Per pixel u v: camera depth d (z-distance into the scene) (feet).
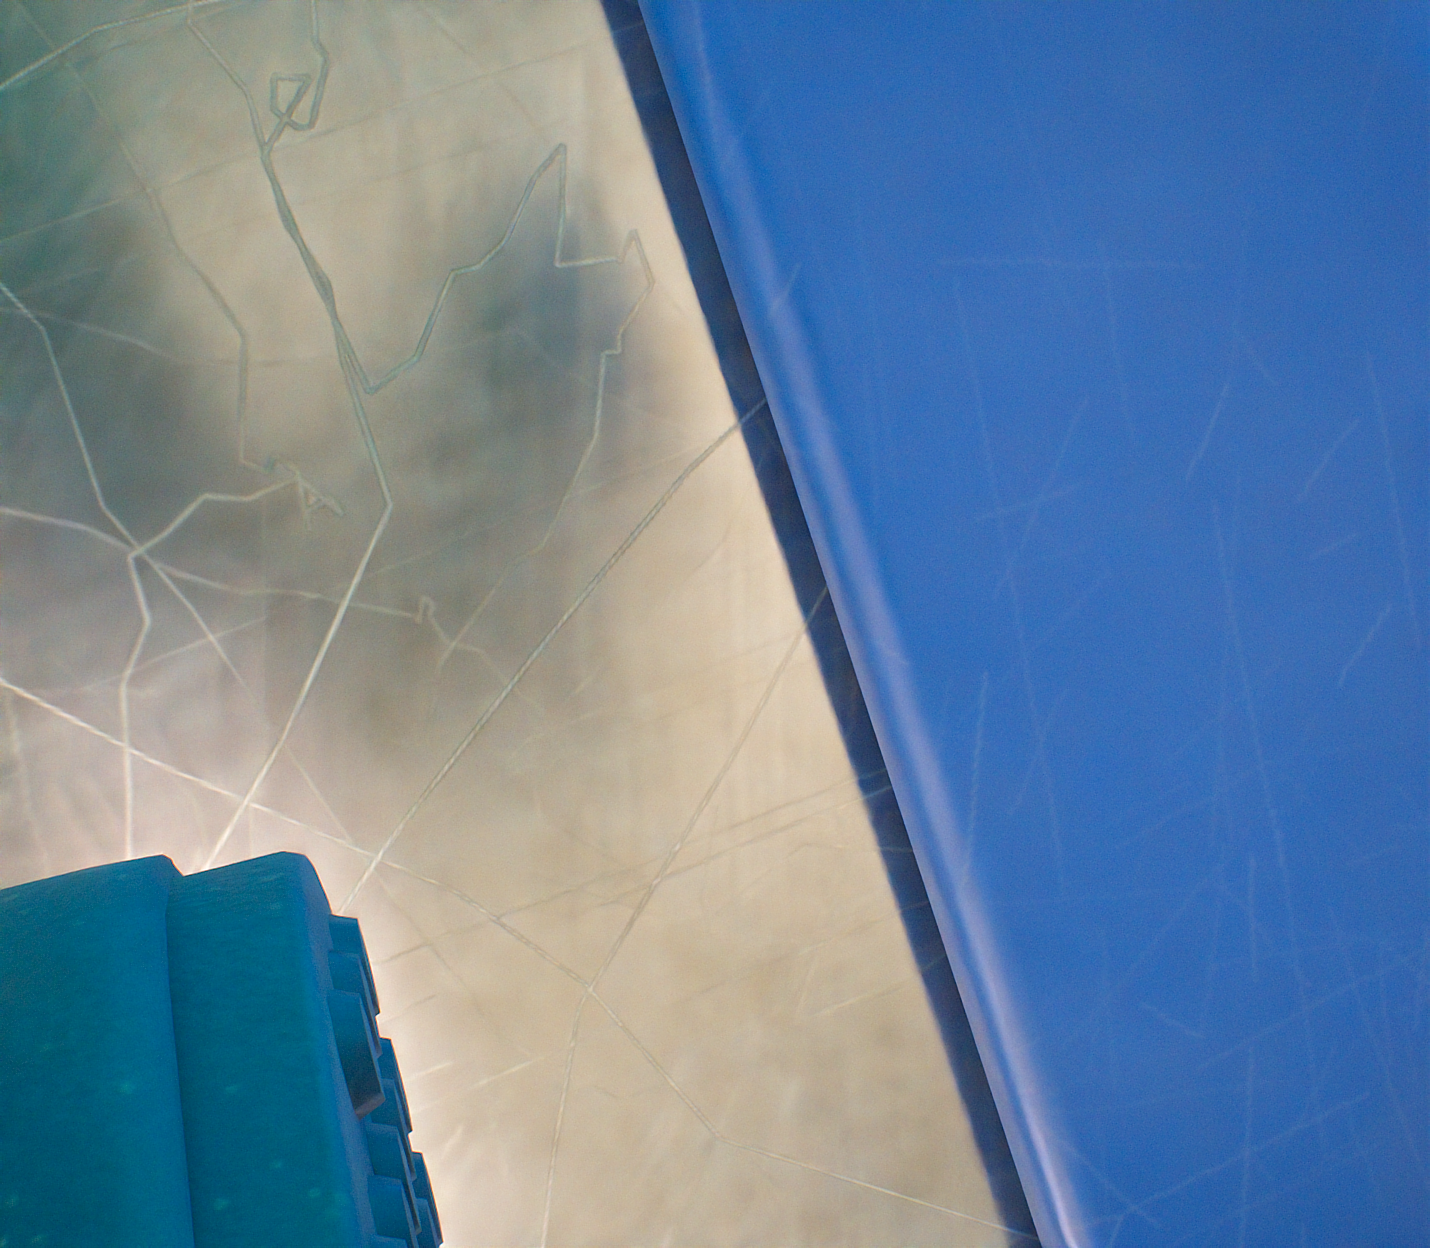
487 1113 0.532
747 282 0.503
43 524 0.495
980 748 0.522
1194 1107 0.545
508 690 0.521
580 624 0.523
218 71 0.492
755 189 0.497
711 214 0.503
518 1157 0.535
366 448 0.508
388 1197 0.221
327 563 0.509
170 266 0.494
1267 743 0.537
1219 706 0.534
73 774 0.503
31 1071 0.217
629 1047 0.538
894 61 0.499
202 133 0.492
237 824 0.512
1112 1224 0.544
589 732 0.527
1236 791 0.537
